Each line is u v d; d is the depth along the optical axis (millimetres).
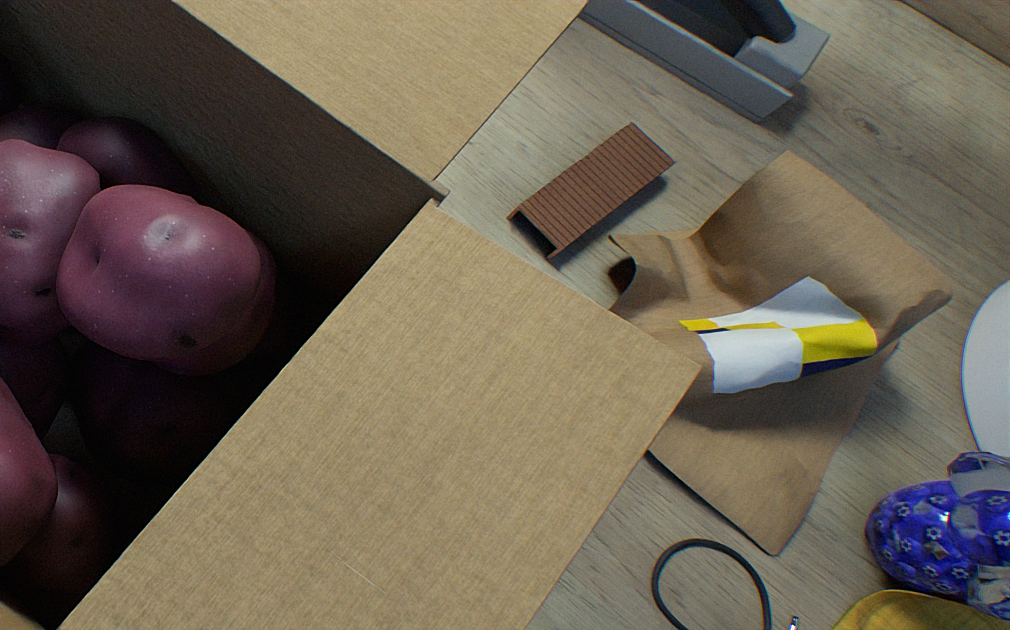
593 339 272
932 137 529
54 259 343
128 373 403
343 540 252
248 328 358
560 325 276
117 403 399
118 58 388
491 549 247
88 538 366
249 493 261
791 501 440
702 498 447
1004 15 531
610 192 492
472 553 247
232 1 323
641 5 523
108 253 303
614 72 541
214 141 383
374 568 248
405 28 318
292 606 245
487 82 311
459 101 308
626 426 259
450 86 310
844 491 450
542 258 494
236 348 359
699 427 457
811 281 431
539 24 318
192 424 391
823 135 528
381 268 291
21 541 324
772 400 464
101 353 412
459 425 264
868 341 417
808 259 428
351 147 314
